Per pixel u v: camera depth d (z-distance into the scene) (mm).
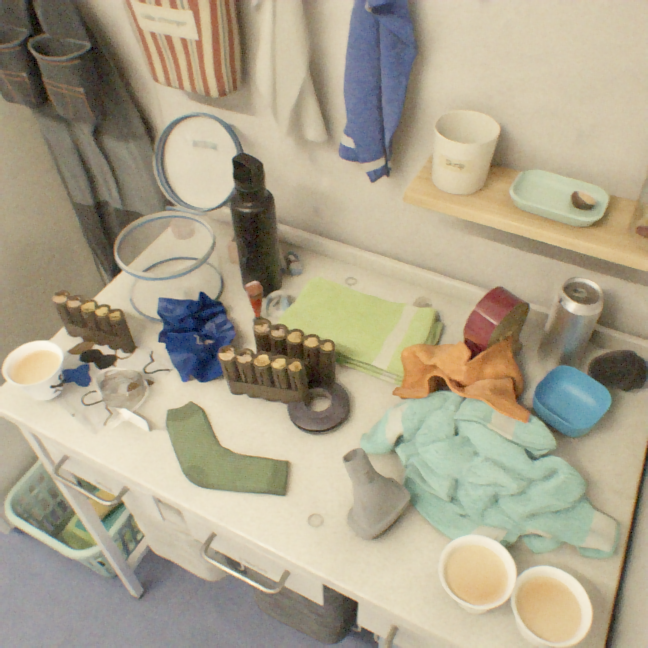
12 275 1440
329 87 989
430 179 919
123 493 1009
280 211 1228
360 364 1022
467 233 1054
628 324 1024
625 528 837
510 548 823
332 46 939
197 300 1145
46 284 1544
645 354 1018
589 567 803
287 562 832
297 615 1291
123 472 912
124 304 1142
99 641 1600
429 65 888
